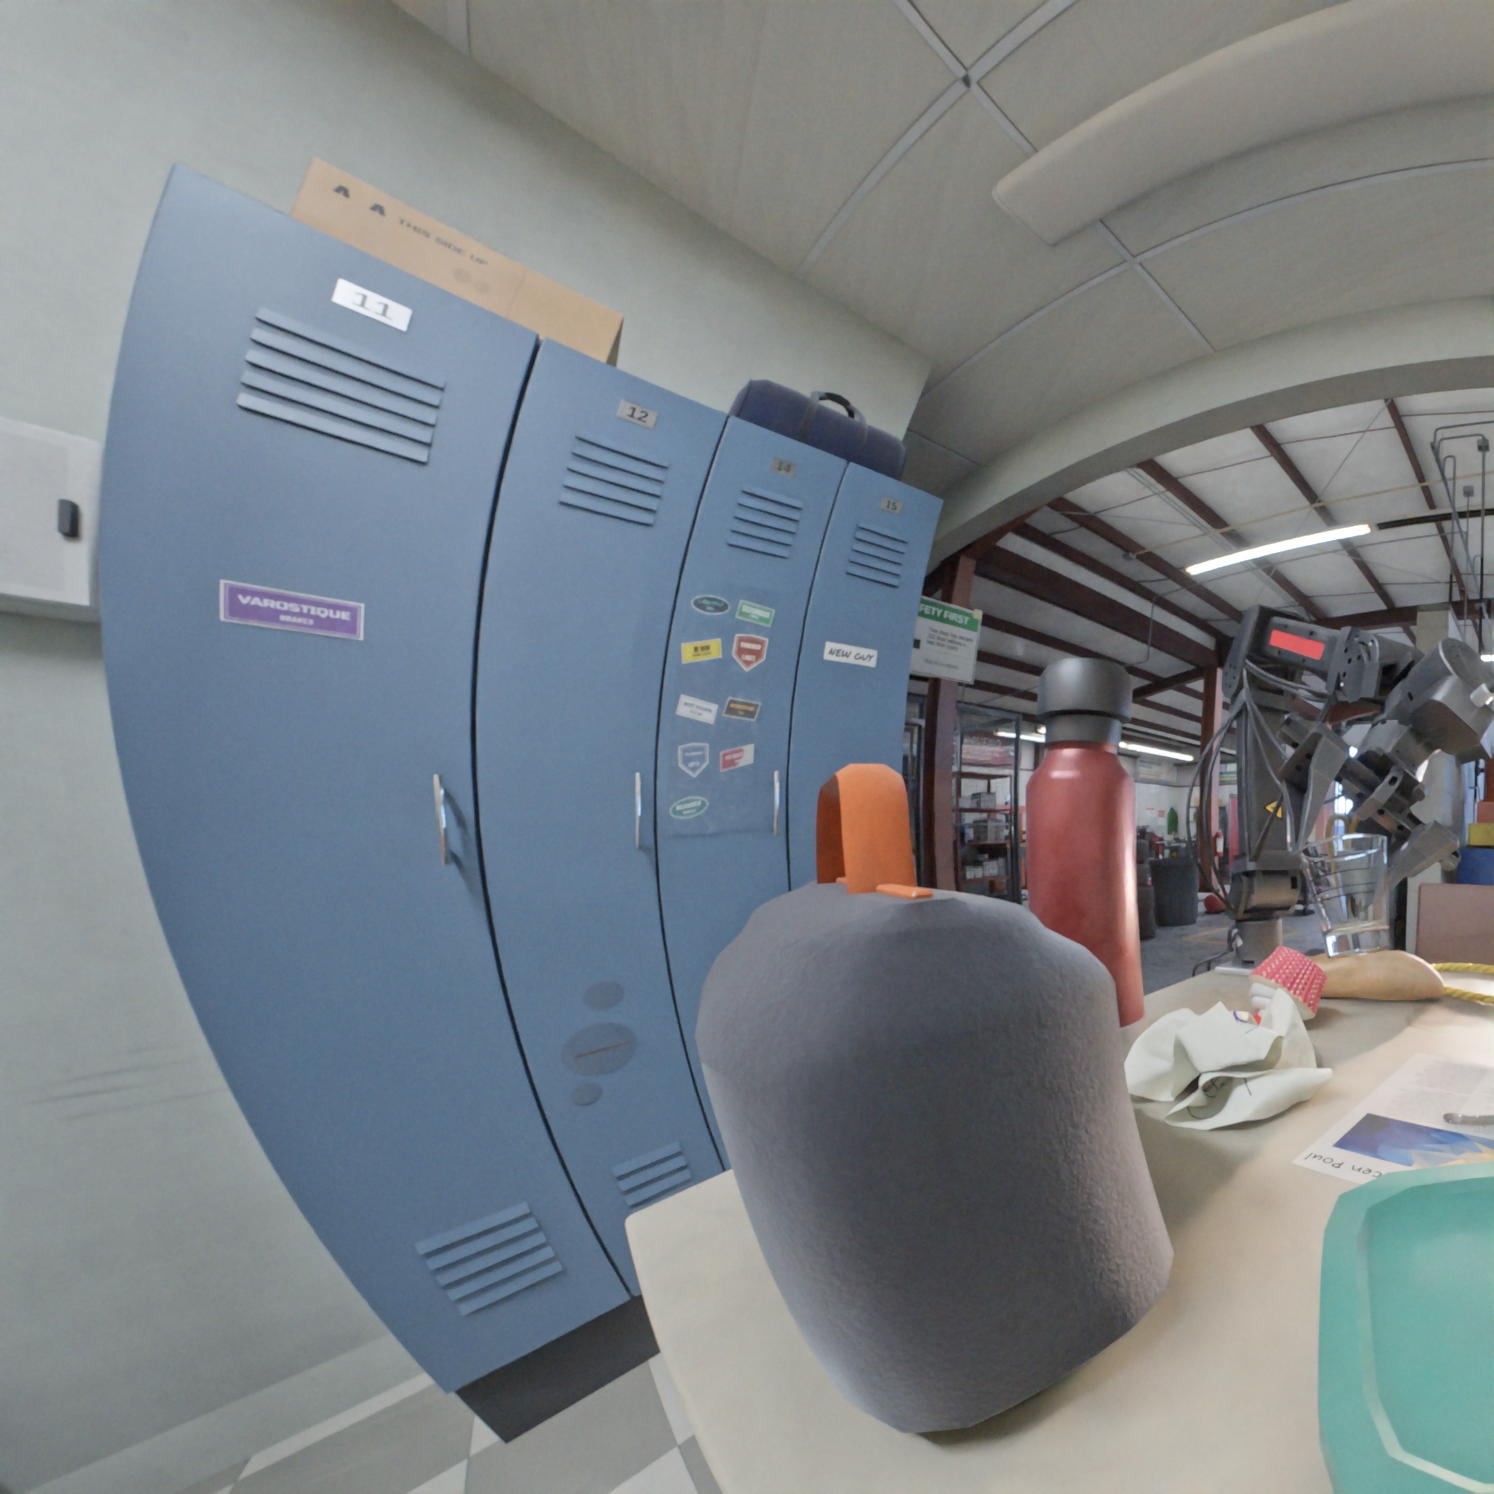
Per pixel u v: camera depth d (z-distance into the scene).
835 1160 0.070
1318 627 0.502
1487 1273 0.129
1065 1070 0.129
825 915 0.093
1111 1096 0.149
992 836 5.149
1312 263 0.813
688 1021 0.440
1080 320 0.831
